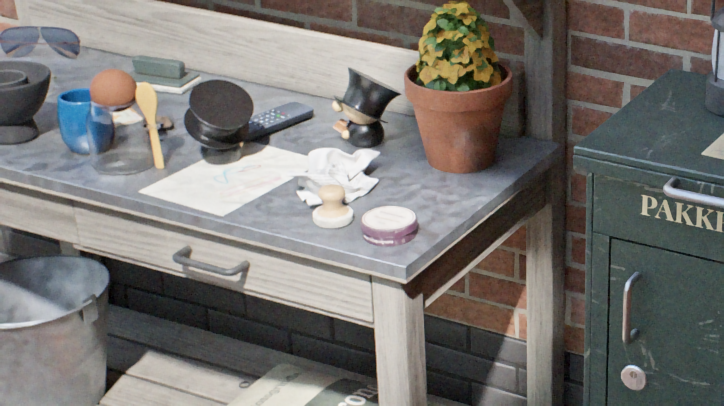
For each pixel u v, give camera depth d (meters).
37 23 2.759
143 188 2.172
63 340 2.600
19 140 2.306
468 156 2.239
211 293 2.985
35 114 2.425
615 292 2.081
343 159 2.214
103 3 2.666
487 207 2.163
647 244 2.022
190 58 2.631
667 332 2.070
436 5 2.451
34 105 2.285
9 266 2.751
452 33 2.165
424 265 2.015
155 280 3.039
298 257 2.075
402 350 2.059
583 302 2.574
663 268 2.027
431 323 2.754
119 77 2.176
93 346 2.671
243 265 2.111
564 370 2.662
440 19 2.168
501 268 2.625
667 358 2.089
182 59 2.641
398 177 2.234
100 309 2.659
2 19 2.914
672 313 2.052
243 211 2.109
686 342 2.062
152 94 2.179
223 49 2.588
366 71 2.470
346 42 2.463
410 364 2.079
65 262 2.780
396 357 2.070
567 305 2.597
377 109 2.308
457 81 2.192
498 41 2.425
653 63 2.314
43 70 2.332
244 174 2.228
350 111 2.302
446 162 2.245
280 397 2.606
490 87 2.183
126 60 2.677
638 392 2.138
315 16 2.574
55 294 2.800
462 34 2.164
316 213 2.074
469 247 2.206
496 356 2.719
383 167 2.267
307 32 2.500
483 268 2.643
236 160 2.267
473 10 2.192
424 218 2.103
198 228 2.106
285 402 2.585
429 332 2.766
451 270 2.165
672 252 2.009
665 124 2.064
